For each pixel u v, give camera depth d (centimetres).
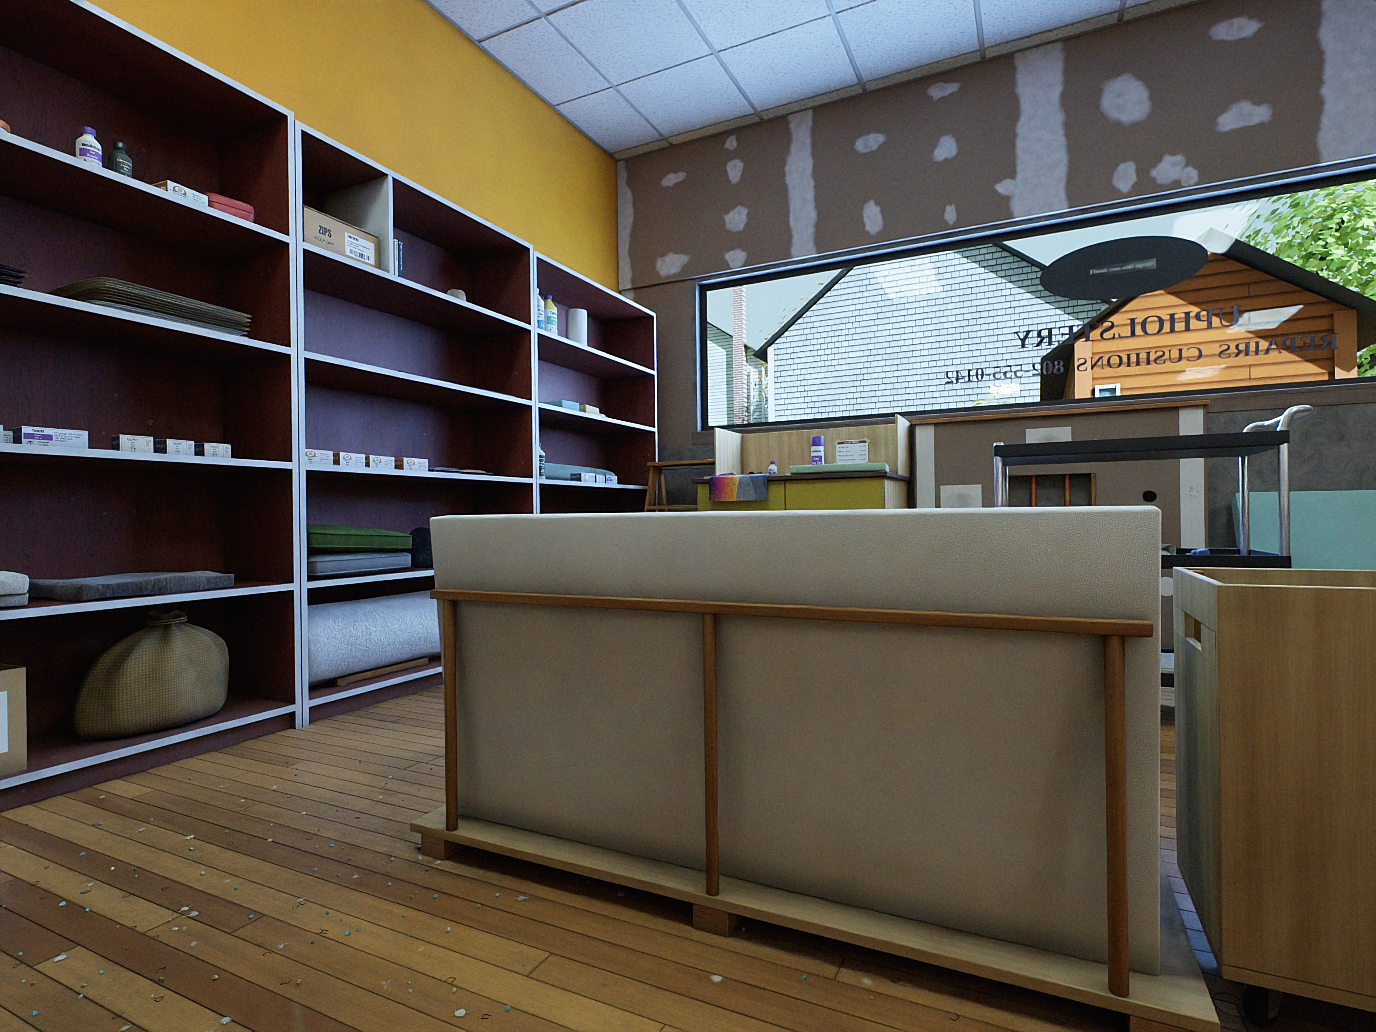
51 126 197.5
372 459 259.4
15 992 98.9
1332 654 82.7
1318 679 83.3
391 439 300.3
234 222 207.1
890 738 102.4
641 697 120.5
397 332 303.8
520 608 130.2
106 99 209.3
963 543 95.3
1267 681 85.4
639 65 369.0
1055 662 91.9
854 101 398.9
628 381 443.0
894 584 99.9
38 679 193.5
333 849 140.8
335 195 269.5
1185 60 330.7
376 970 102.7
